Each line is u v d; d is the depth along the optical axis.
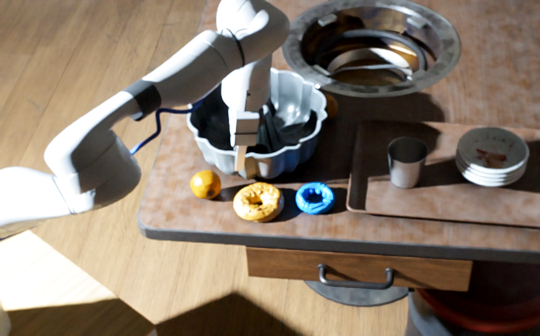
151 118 2.900
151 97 1.125
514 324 1.707
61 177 1.091
